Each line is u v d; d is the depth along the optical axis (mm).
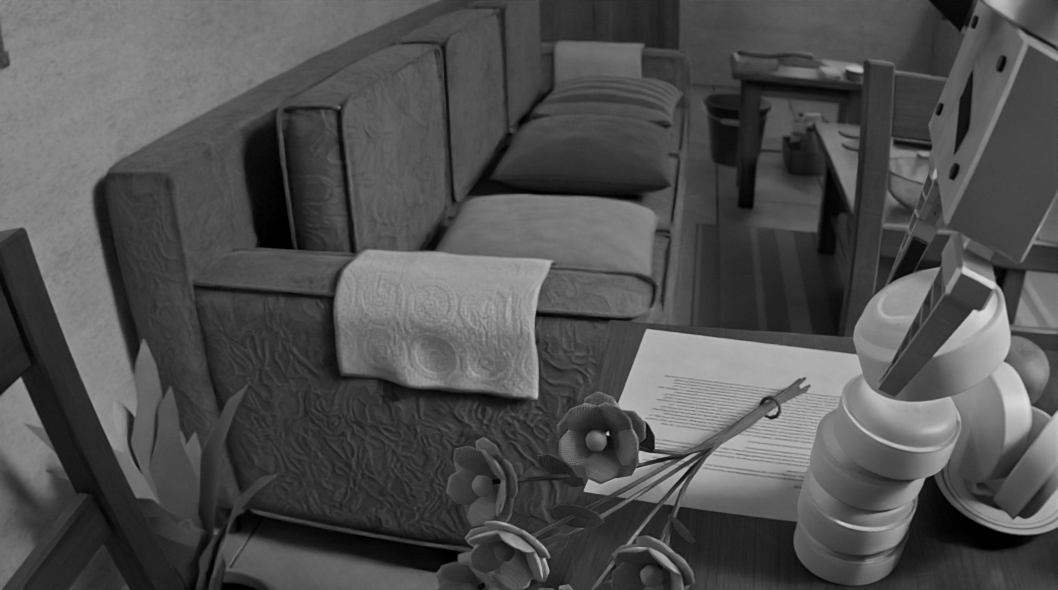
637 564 363
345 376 1210
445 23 1805
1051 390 568
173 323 1246
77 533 521
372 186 1337
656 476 524
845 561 414
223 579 1188
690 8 4552
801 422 564
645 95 2298
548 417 1163
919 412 373
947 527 451
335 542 1525
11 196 1021
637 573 363
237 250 1321
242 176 1335
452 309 1119
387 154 1397
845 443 390
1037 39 208
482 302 1114
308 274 1203
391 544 1520
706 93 4539
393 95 1396
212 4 1481
